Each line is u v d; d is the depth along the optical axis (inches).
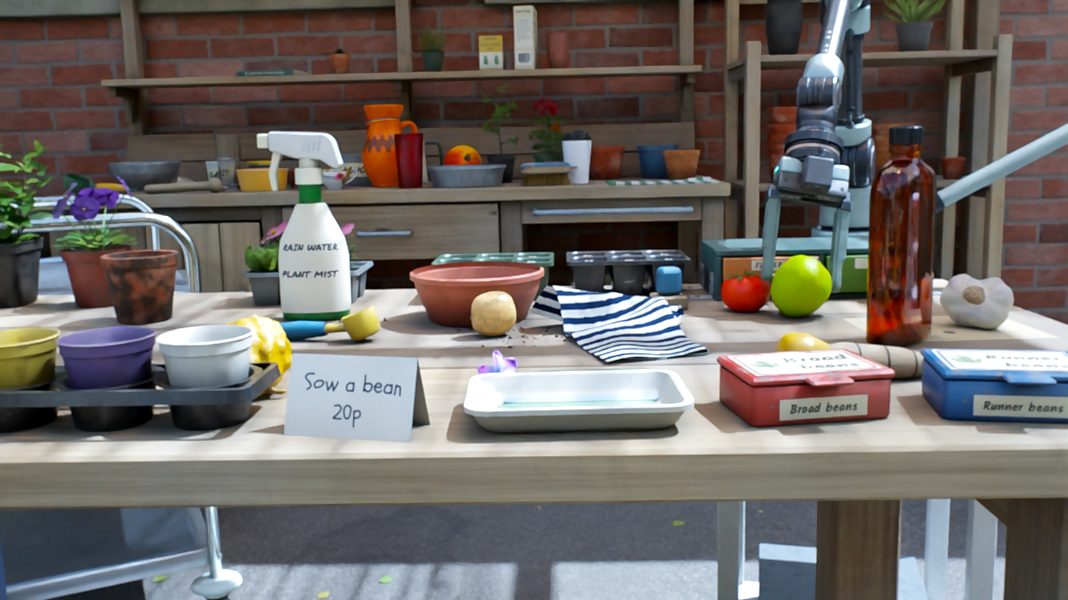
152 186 103.62
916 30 110.14
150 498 25.61
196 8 121.56
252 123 125.30
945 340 37.26
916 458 24.91
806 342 30.86
